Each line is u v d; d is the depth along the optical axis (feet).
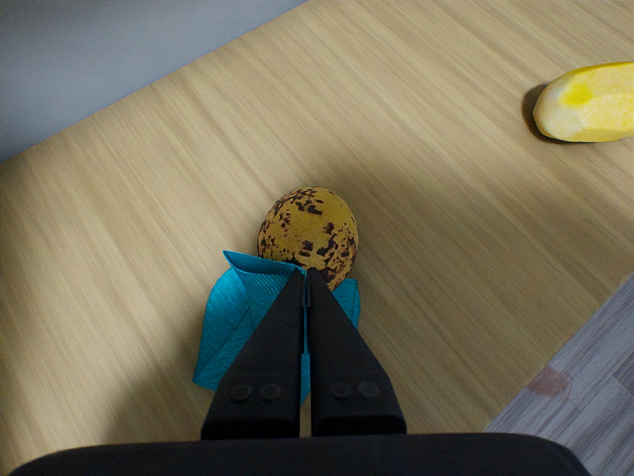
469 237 0.802
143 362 0.695
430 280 0.764
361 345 0.267
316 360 0.249
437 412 0.670
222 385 0.216
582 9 1.084
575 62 1.003
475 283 0.763
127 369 0.689
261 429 0.192
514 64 0.997
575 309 0.746
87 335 0.711
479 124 0.919
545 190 0.850
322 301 0.357
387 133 0.904
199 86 0.950
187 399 0.672
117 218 0.806
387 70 0.981
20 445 0.640
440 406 0.674
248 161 0.867
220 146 0.881
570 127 0.797
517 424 3.312
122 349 0.703
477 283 0.764
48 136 0.884
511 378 0.695
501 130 0.913
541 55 1.011
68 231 0.792
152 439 0.647
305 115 0.920
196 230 0.798
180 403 0.669
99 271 0.760
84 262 0.767
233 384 0.216
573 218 0.824
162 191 0.833
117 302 0.736
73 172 0.847
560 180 0.861
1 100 0.751
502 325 0.732
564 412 3.356
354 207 0.825
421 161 0.874
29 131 0.843
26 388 0.674
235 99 0.936
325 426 0.194
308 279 0.439
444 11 1.071
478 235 0.805
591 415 3.350
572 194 0.847
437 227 0.810
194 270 0.764
